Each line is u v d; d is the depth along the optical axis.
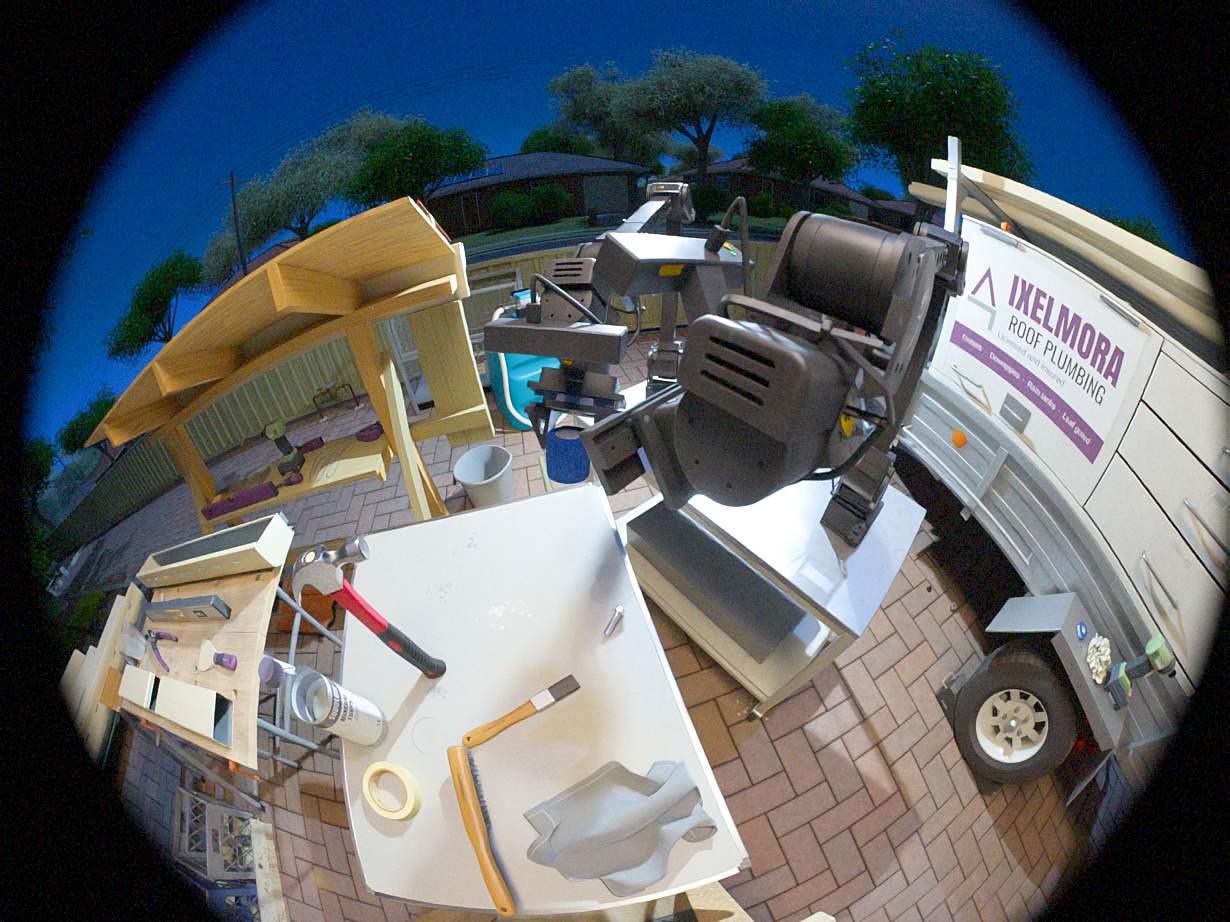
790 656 0.924
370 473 1.004
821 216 0.140
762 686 0.866
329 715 0.285
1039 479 0.574
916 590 1.227
